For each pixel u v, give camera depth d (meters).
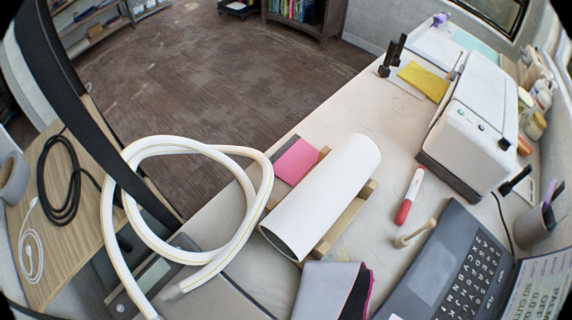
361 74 0.608
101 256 0.403
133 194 0.279
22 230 0.250
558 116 0.445
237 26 2.183
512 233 0.375
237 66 1.803
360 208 0.396
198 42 2.018
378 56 1.969
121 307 0.271
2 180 0.259
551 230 0.288
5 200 0.244
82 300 0.402
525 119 0.587
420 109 0.550
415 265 0.338
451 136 0.367
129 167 0.251
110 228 0.264
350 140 0.371
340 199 0.324
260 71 1.771
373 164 0.363
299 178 0.432
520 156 0.492
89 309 0.401
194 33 2.121
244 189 0.406
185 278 0.303
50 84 0.126
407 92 0.582
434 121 0.453
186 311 0.279
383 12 1.651
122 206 0.286
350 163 0.343
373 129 0.505
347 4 1.764
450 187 0.434
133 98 1.612
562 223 0.280
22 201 0.279
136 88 1.674
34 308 0.183
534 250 0.356
